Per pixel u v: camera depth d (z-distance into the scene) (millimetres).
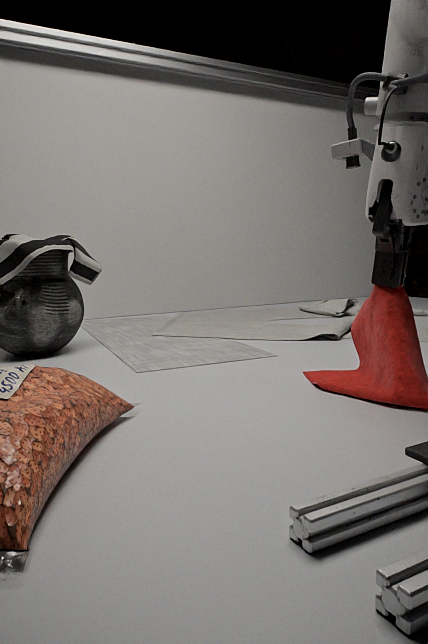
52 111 1128
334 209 1550
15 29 1040
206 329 1011
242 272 1419
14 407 338
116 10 8940
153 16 9276
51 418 347
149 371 679
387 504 290
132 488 345
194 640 210
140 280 1277
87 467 381
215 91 1311
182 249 1322
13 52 1076
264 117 1391
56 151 1142
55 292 766
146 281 1285
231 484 349
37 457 308
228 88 1328
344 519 275
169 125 1263
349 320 974
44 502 306
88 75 1155
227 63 1274
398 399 502
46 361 756
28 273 754
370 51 5409
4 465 289
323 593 237
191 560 264
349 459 386
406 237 560
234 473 366
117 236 1234
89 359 765
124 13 9015
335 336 895
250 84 1342
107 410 445
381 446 410
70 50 1094
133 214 1247
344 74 3631
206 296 1374
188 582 246
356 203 1590
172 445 420
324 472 365
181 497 332
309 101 1456
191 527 295
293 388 585
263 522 299
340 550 270
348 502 281
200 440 430
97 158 1188
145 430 457
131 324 1115
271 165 1421
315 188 1505
